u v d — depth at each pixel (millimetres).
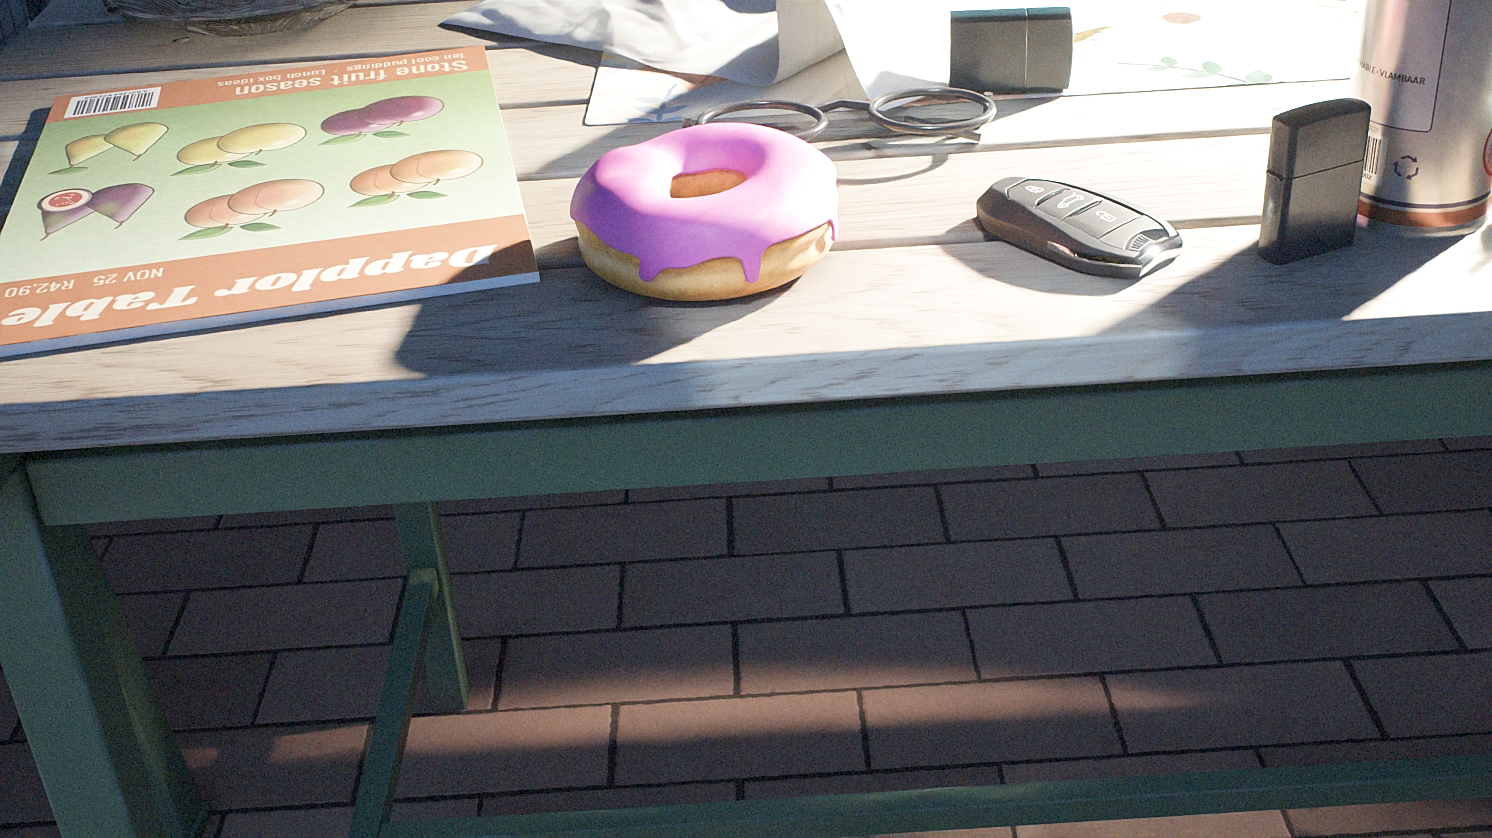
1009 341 592
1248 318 596
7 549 672
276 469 662
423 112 802
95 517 671
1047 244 639
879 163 732
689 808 1233
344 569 1797
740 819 1220
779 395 599
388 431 662
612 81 836
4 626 690
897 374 596
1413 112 620
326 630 1708
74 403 594
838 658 1626
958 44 777
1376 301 601
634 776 1502
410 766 1530
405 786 1508
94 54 921
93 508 669
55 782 732
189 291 651
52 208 728
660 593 1730
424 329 624
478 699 1604
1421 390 659
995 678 1588
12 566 676
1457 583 1671
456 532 1844
